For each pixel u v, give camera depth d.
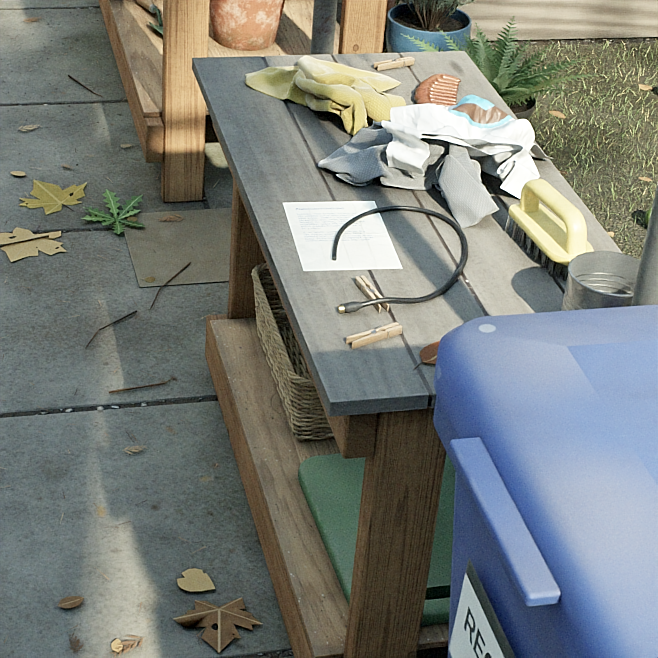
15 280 2.907
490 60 3.269
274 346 2.357
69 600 2.168
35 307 2.831
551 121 3.719
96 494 2.383
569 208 1.852
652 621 0.957
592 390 1.158
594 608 0.983
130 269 2.974
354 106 2.152
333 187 2.034
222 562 2.270
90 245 3.042
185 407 2.598
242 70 2.347
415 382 1.654
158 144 3.133
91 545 2.280
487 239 1.942
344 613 1.995
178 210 3.194
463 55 2.466
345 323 1.746
